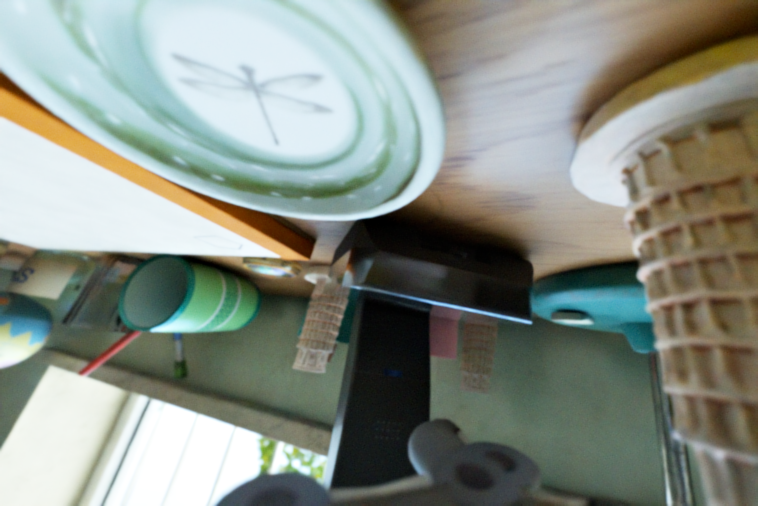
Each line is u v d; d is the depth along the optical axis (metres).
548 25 0.060
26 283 0.377
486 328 0.310
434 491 0.052
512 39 0.064
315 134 0.091
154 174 0.115
